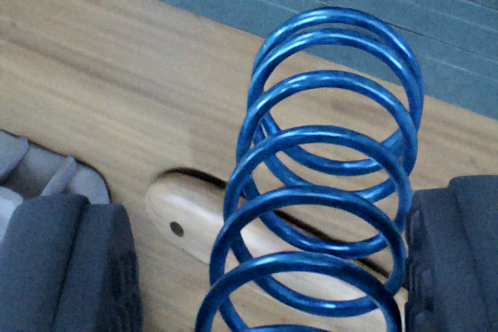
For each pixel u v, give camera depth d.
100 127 0.331
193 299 0.362
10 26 0.323
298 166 0.302
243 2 0.272
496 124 0.264
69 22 0.310
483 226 0.093
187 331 0.375
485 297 0.086
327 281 0.305
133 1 0.293
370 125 0.282
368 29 0.125
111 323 0.090
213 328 0.367
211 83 0.298
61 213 0.096
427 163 0.281
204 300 0.104
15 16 0.319
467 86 0.257
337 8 0.125
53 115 0.338
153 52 0.301
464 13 0.245
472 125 0.267
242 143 0.122
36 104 0.339
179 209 0.315
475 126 0.267
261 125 0.129
